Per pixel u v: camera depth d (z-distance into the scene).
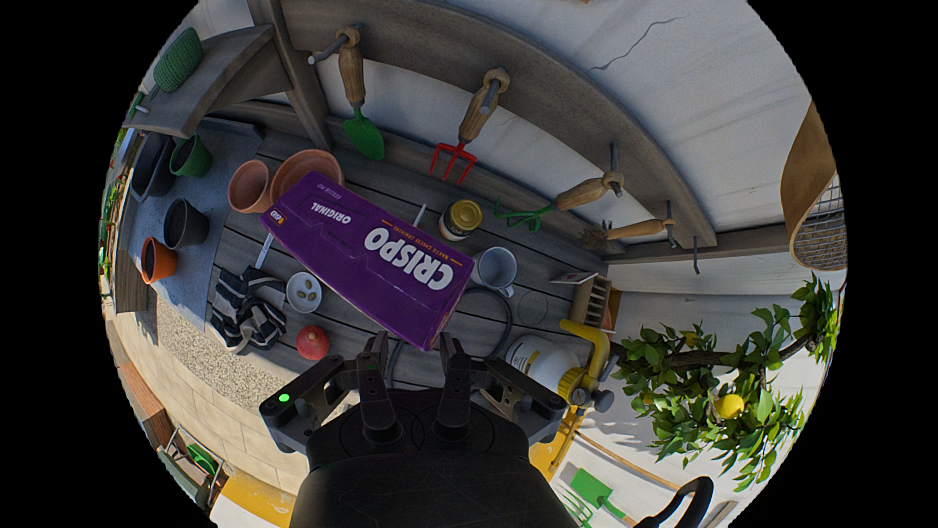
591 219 0.490
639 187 0.259
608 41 0.115
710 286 0.567
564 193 0.267
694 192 0.239
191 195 0.245
